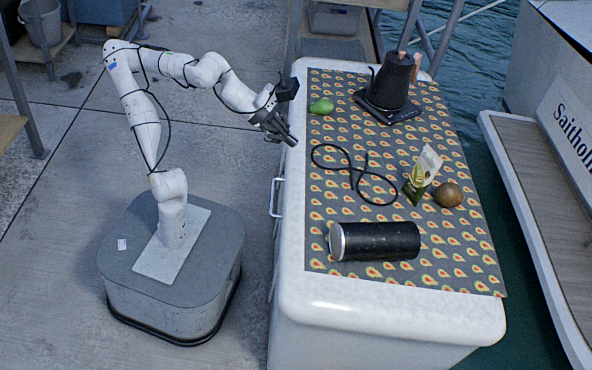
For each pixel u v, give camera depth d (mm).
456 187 1215
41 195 2046
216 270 1450
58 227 1922
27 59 2600
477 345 1031
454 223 1223
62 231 1907
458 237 1189
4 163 2183
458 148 1450
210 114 2529
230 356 1556
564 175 2441
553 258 2015
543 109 2609
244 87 1171
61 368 1503
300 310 1041
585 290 1889
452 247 1165
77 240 1877
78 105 2534
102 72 2789
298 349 1231
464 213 1250
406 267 1116
